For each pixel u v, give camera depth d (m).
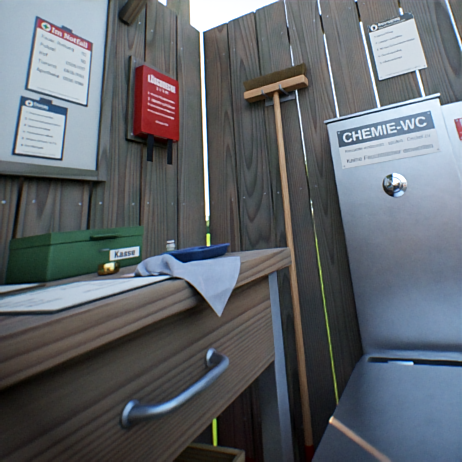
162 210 1.113
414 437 0.509
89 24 0.990
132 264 0.698
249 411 1.072
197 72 1.493
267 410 0.552
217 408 0.414
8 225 0.701
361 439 0.519
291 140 1.250
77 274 0.595
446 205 0.860
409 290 0.849
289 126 1.268
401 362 0.758
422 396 0.616
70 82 0.887
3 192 0.706
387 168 0.946
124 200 0.982
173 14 1.424
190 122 1.363
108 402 0.294
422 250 0.859
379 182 0.946
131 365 0.321
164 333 0.366
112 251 0.664
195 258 0.577
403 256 0.874
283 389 0.570
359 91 1.181
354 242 0.935
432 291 0.827
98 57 0.993
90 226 0.867
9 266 0.611
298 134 1.243
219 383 0.427
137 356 0.329
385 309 0.861
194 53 1.506
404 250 0.876
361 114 1.013
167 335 0.369
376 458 0.476
